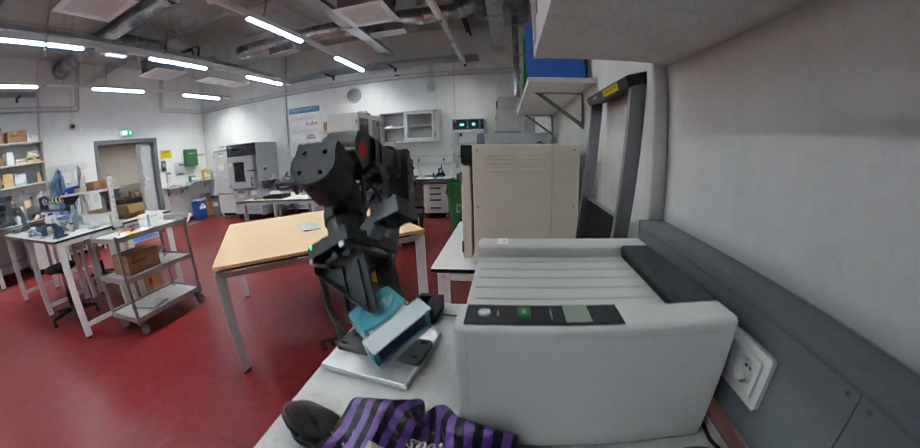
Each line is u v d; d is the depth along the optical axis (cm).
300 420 37.7
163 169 587.3
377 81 628.7
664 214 73.6
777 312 28.4
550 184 136.1
